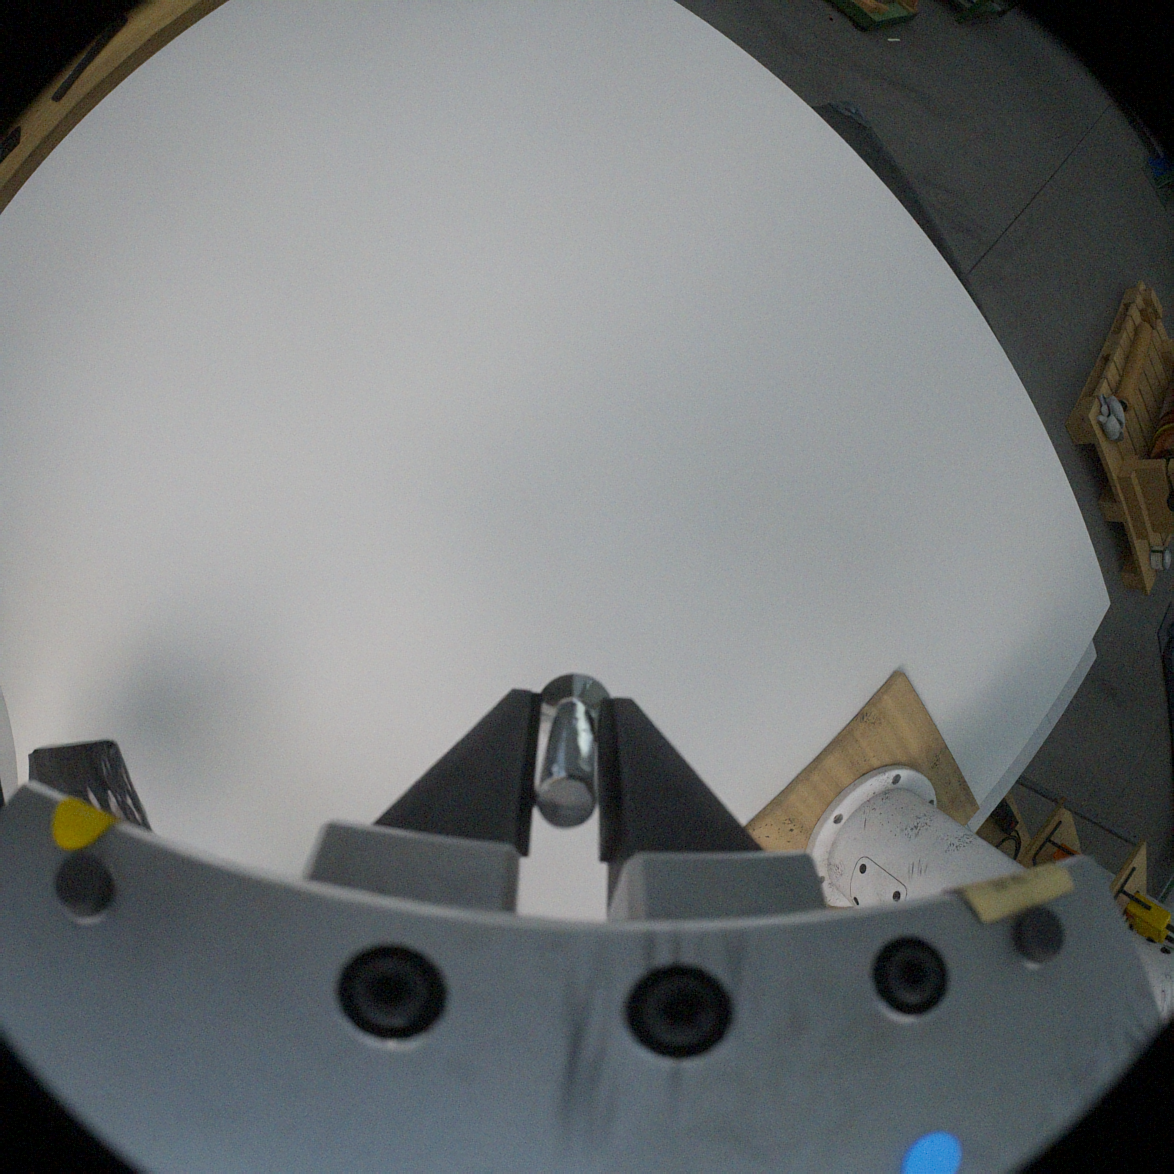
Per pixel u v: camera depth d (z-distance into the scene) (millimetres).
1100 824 931
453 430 308
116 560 285
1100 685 1549
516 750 80
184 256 266
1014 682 389
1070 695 410
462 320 301
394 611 316
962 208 1243
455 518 314
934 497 355
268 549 301
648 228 307
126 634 292
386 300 293
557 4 271
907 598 360
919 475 351
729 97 299
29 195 221
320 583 308
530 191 295
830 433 338
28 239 231
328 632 312
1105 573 1485
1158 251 1436
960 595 368
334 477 302
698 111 299
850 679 361
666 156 301
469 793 70
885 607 358
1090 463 1418
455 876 54
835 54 1124
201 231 266
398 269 291
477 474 313
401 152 279
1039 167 1271
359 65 261
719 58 293
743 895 55
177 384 279
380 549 311
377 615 315
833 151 314
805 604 349
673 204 307
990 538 367
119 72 243
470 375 306
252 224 272
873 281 330
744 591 342
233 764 312
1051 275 1319
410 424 305
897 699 356
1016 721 395
